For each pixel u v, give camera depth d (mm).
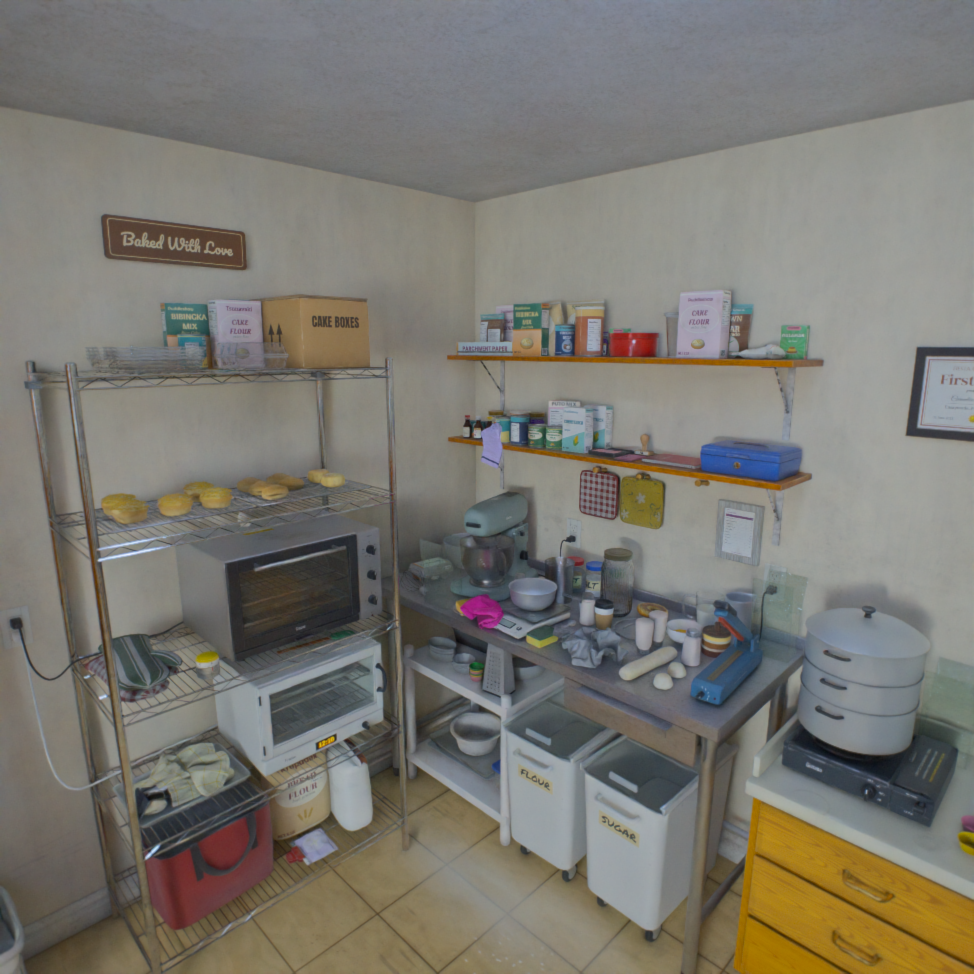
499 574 2450
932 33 1237
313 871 2123
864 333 1817
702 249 2111
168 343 1892
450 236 2717
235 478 2216
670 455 2227
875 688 1536
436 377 2779
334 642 2041
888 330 1774
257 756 2011
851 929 1540
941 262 1664
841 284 1839
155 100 1603
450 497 2943
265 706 1955
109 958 1955
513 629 2161
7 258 1678
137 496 2000
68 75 1442
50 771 1934
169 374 1574
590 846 2072
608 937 2049
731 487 2166
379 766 2863
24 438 1767
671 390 2268
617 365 2407
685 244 2150
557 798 2140
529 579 2352
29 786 1899
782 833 1632
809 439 1967
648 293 2273
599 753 2086
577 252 2454
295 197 2214
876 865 1477
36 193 1700
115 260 1859
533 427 2455
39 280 1736
